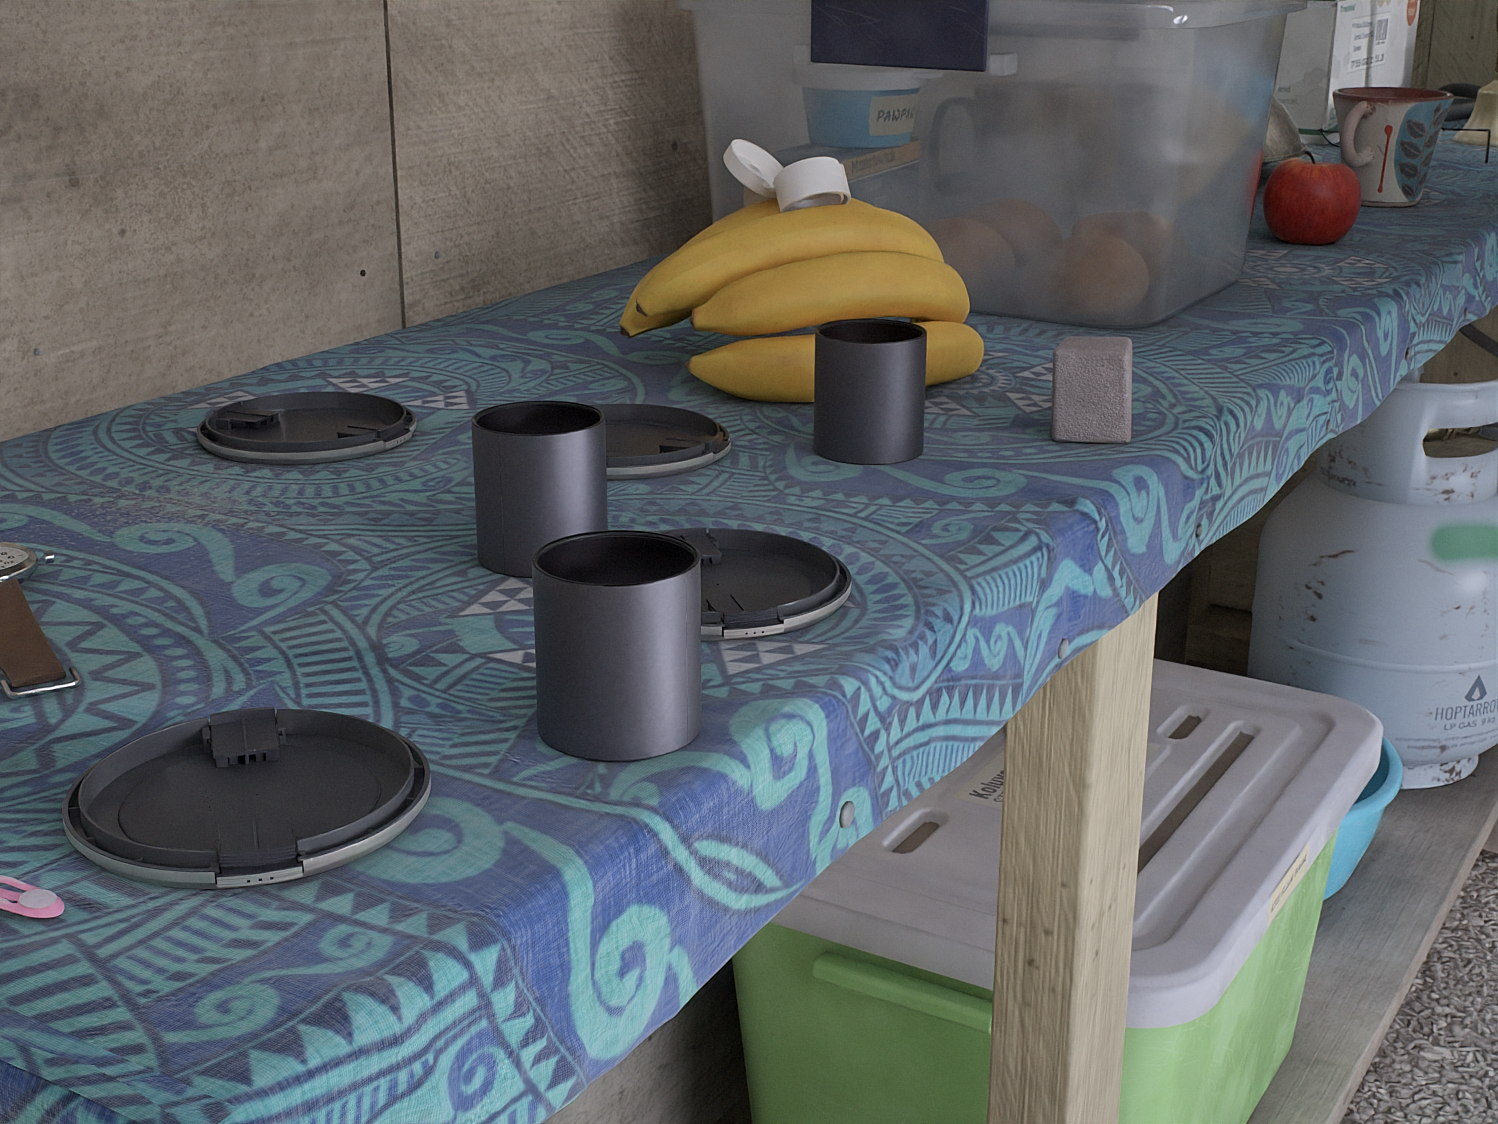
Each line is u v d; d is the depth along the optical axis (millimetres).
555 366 1062
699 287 1001
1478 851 2185
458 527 800
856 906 1387
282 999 461
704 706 624
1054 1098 1015
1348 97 1556
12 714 620
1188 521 942
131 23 945
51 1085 434
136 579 741
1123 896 1030
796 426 949
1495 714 2240
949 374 1006
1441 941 2113
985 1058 1395
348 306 1112
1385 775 2071
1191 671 1794
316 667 658
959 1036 1400
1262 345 1115
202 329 1019
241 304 1040
